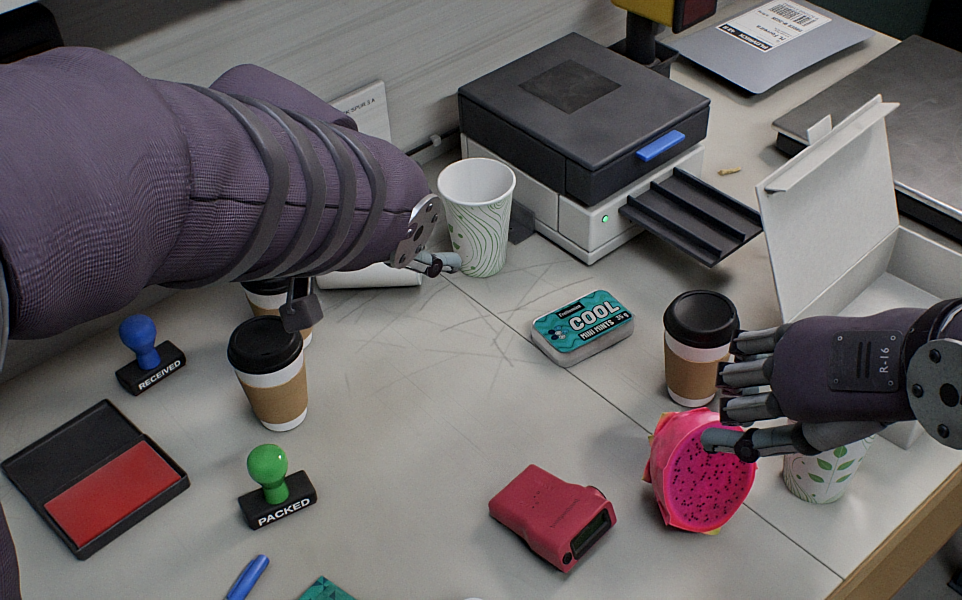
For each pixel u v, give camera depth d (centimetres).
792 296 94.7
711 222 105.7
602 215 107.2
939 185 112.0
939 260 102.8
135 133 30.4
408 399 98.4
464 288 109.5
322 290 110.1
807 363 59.0
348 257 49.1
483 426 95.6
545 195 110.4
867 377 56.1
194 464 93.6
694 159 113.8
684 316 90.3
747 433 64.8
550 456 92.8
